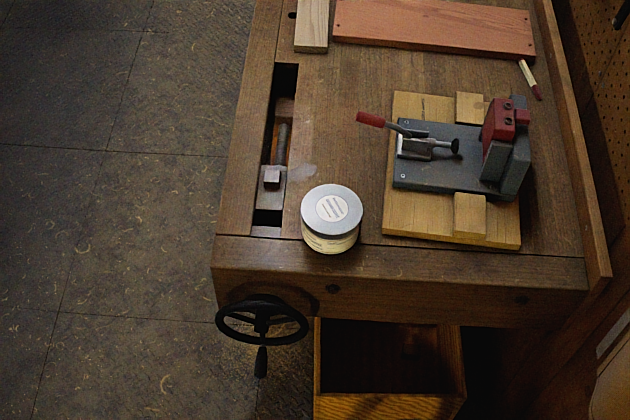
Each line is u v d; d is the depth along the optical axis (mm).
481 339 1933
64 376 1822
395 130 1091
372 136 1189
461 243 1069
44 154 2254
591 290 1032
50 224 2098
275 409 1798
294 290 1078
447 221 1073
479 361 1895
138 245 2068
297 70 1301
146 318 1932
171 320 1933
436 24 1339
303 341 1912
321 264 1042
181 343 1894
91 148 2275
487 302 1078
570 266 1055
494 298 1066
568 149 1172
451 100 1221
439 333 1892
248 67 1275
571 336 1253
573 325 1248
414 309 1111
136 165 2240
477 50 1306
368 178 1137
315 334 1754
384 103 1235
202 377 1840
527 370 1504
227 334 1125
